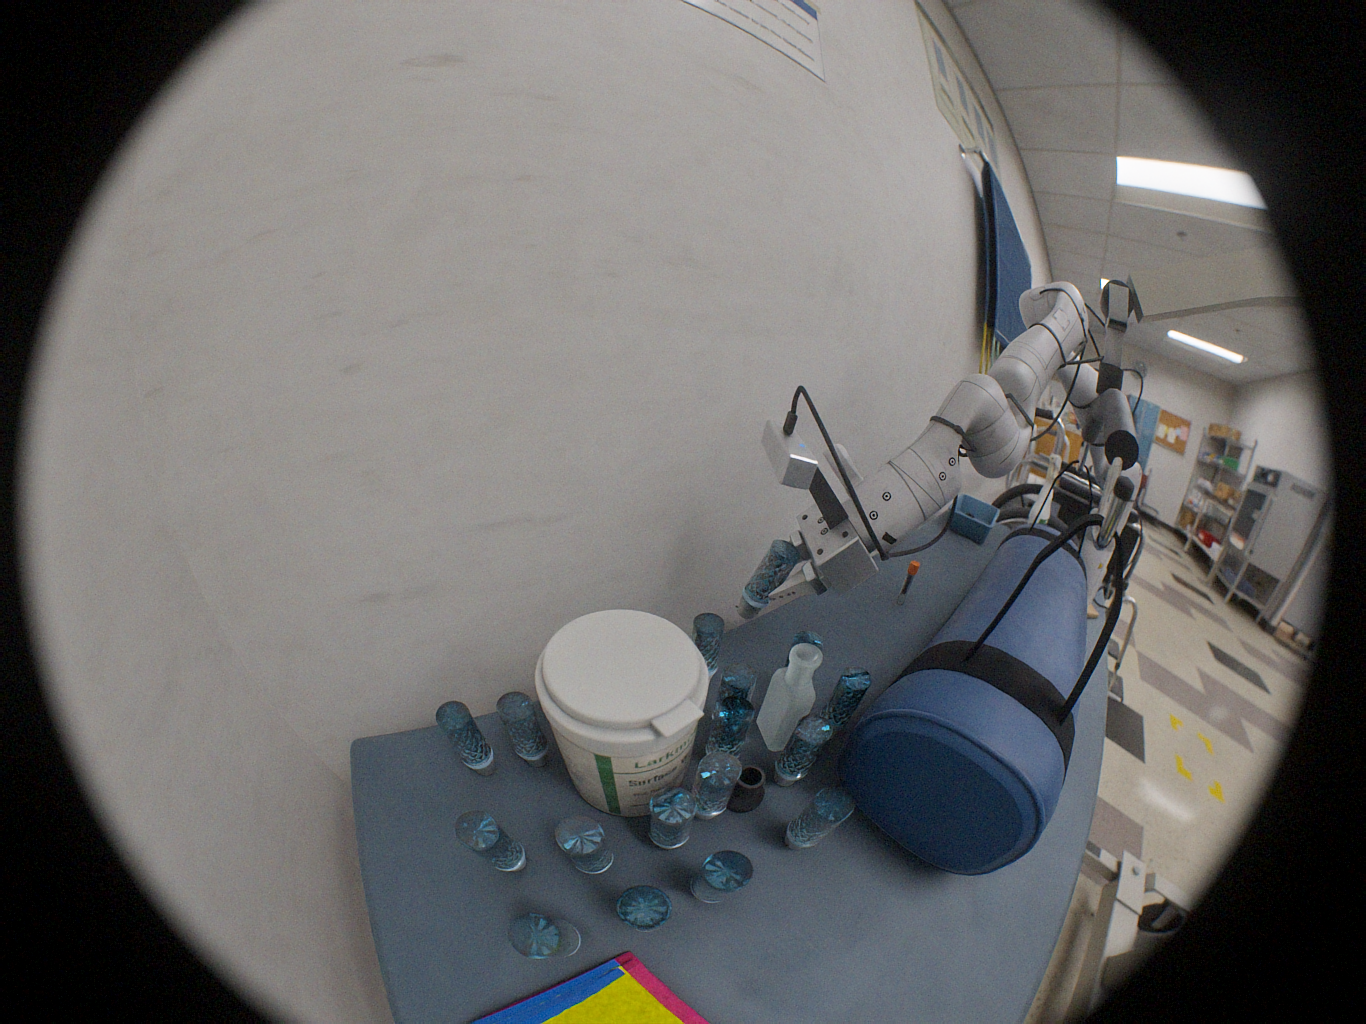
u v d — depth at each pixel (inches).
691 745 9.63
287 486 7.90
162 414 3.66
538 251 10.11
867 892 6.38
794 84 10.68
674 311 13.60
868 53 10.88
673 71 8.36
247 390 5.98
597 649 9.36
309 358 7.18
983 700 7.13
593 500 14.88
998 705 6.78
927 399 28.36
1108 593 23.48
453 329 9.75
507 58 5.50
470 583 13.17
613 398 13.75
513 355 11.20
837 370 19.94
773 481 20.18
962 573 24.66
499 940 4.66
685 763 9.80
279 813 5.18
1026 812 4.15
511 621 14.74
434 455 10.91
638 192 10.75
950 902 4.88
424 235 7.84
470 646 14.01
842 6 7.90
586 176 9.57
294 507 8.24
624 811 9.61
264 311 5.49
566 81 7.07
